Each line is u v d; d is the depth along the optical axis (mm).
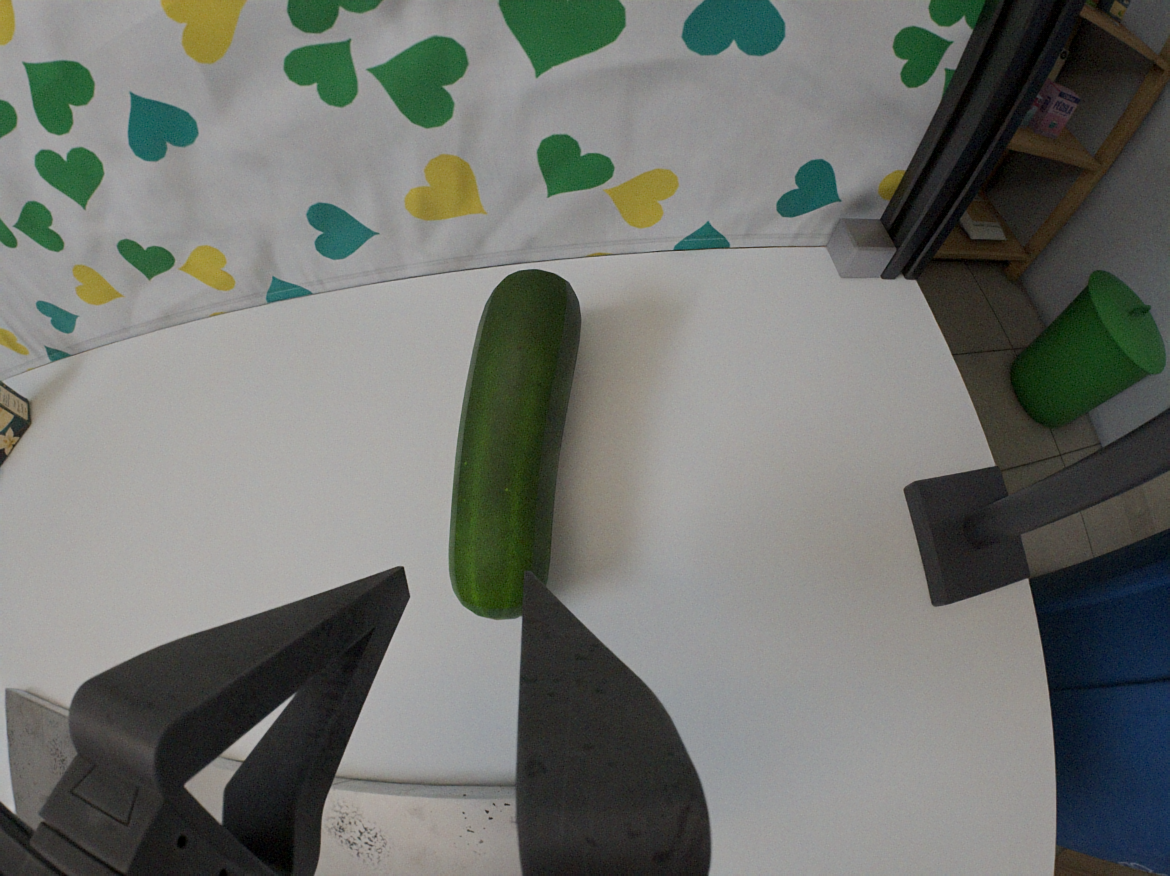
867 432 224
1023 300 1166
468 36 152
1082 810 349
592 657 70
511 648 188
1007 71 132
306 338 258
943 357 243
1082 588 535
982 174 186
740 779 162
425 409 236
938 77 166
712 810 157
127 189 169
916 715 167
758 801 158
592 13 149
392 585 105
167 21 108
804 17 149
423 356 249
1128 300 697
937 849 137
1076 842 355
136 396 247
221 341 261
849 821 150
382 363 248
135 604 190
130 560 201
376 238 242
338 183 205
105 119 132
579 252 272
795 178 230
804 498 212
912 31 147
